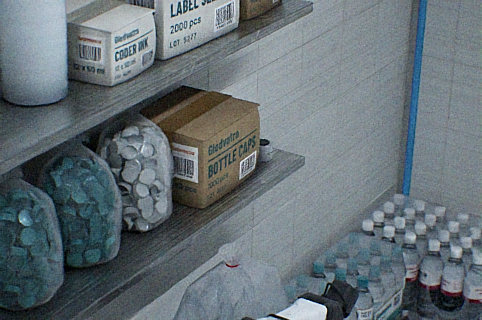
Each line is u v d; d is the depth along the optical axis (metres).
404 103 3.725
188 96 2.550
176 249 2.301
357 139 3.500
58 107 1.997
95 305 2.118
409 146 3.692
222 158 2.433
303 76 3.122
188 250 2.853
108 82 2.078
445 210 3.780
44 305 2.101
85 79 2.091
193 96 2.551
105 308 2.618
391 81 3.601
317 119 3.251
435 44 3.600
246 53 2.851
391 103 3.642
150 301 2.767
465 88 3.598
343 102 3.360
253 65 2.893
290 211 3.252
